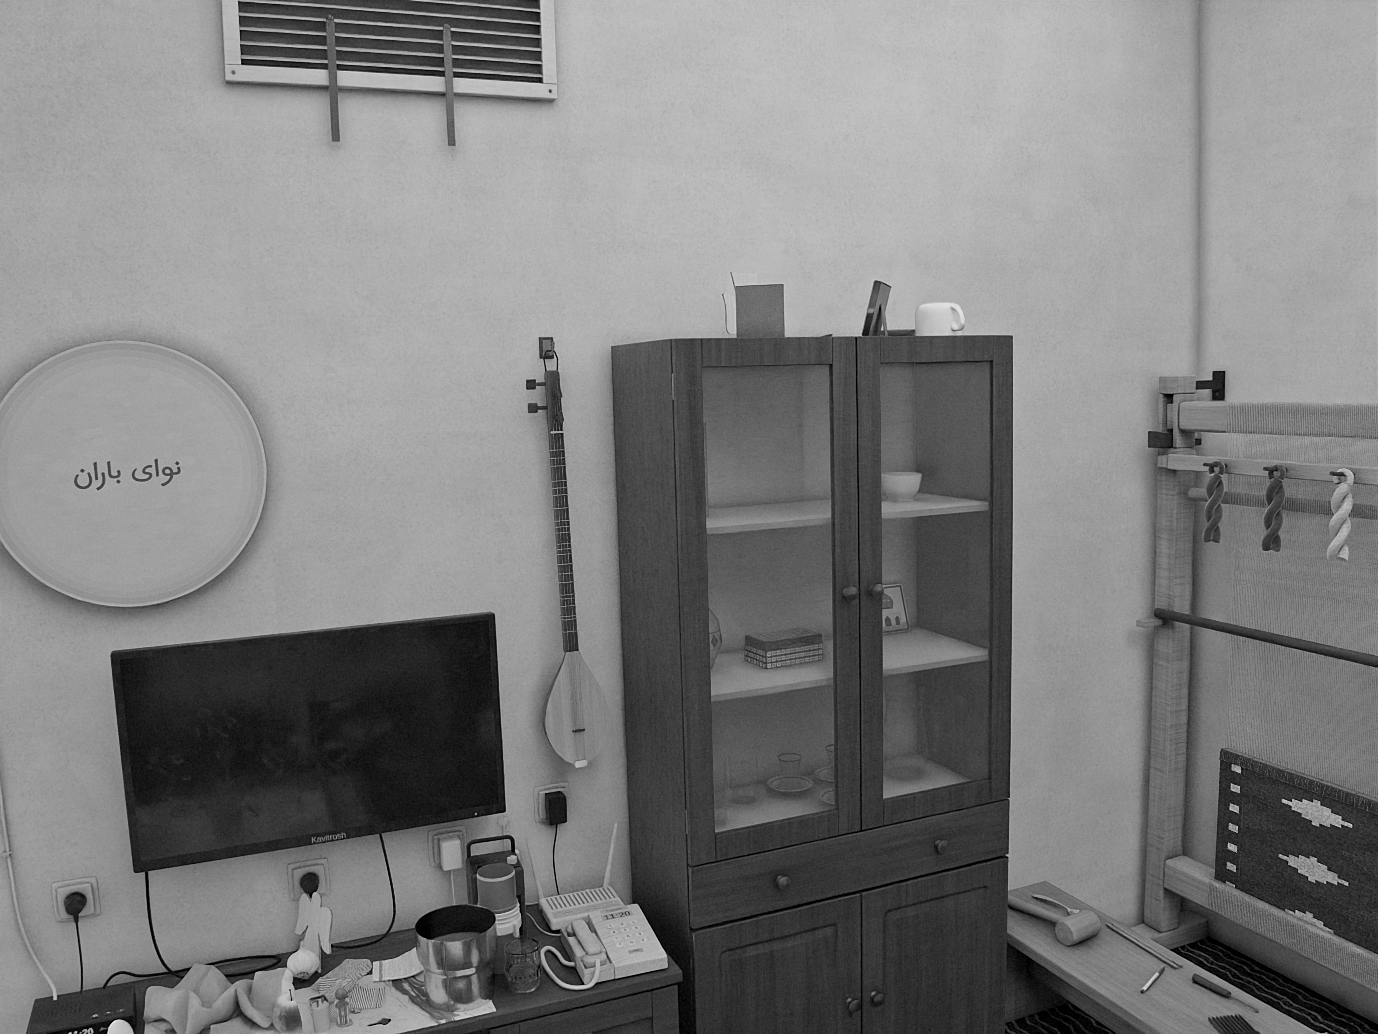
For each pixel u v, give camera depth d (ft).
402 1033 6.587
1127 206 9.909
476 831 8.133
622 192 8.084
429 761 7.585
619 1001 7.091
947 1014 8.427
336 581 7.575
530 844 8.081
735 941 7.627
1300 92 9.164
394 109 7.411
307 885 7.537
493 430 7.893
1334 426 8.451
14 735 6.886
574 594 7.941
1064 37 9.467
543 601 8.160
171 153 6.912
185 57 6.884
